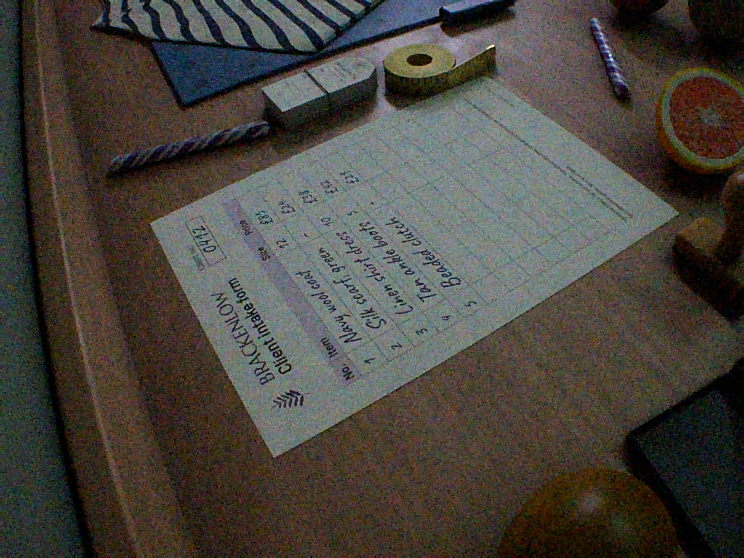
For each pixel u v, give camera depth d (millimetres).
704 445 278
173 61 583
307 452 305
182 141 474
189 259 403
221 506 290
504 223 395
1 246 253
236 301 375
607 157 429
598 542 189
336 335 351
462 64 500
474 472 289
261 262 394
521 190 414
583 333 334
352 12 596
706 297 340
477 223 397
